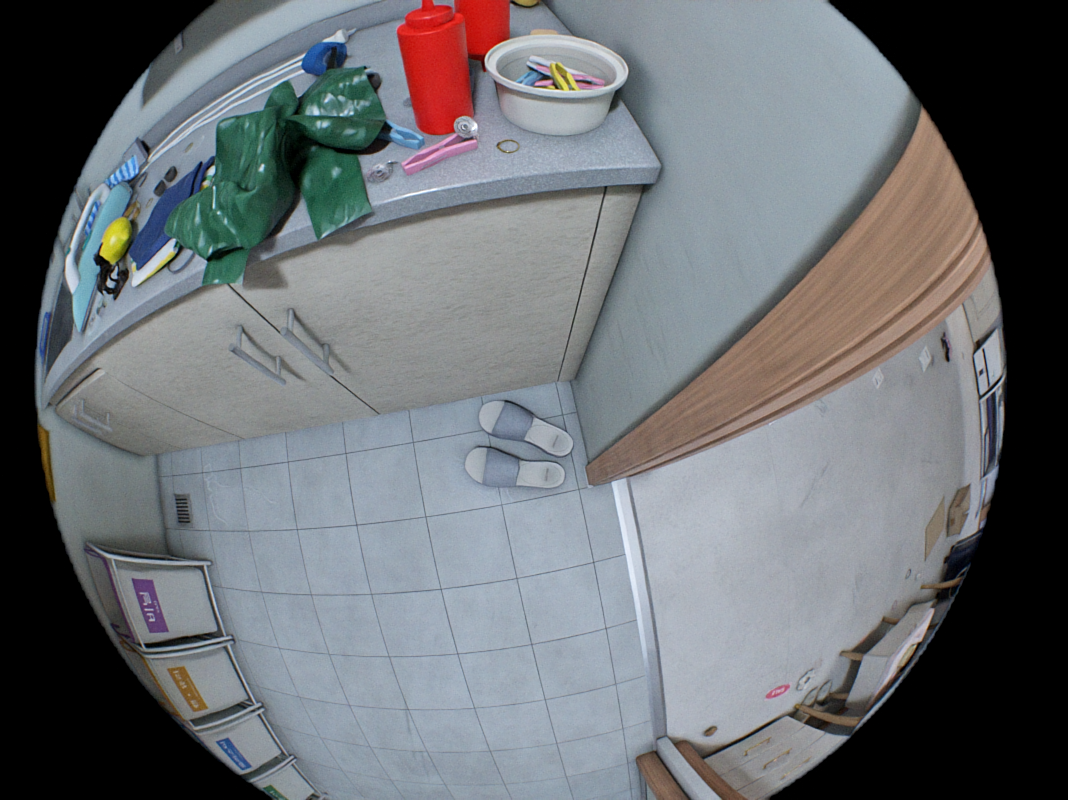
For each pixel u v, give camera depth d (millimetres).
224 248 315
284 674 914
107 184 299
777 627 965
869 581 968
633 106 386
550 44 353
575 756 854
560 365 972
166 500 1067
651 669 952
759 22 135
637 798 744
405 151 371
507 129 379
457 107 348
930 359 1233
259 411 855
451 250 487
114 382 494
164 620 607
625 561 1059
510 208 434
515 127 380
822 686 832
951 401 1166
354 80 360
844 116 121
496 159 365
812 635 935
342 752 817
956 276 83
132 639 357
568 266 573
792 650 927
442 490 1116
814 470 1115
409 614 1013
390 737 867
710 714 879
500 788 798
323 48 385
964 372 1216
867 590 957
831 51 91
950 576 693
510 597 1033
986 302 908
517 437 1112
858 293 158
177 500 1071
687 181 335
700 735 849
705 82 241
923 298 110
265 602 994
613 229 503
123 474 850
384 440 1154
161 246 333
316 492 1107
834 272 175
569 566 1058
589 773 822
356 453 1142
